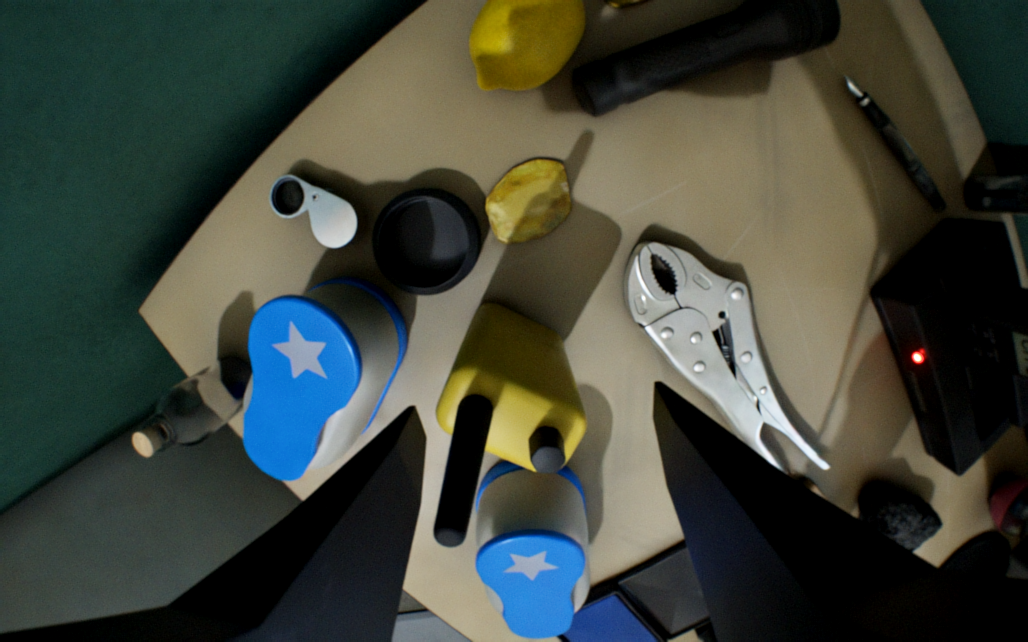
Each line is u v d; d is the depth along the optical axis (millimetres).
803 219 252
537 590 231
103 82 129
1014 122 196
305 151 252
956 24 193
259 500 755
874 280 259
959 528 316
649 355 277
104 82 129
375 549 69
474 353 174
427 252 264
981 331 196
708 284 250
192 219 286
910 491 303
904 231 250
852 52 223
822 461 279
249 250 268
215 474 705
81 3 94
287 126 248
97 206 184
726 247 259
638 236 259
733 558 54
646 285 249
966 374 229
